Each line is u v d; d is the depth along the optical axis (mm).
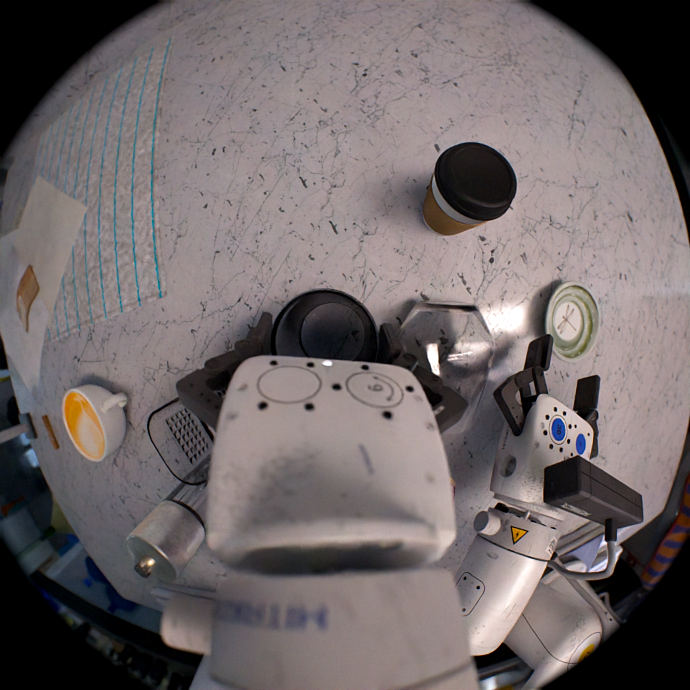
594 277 258
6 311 304
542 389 207
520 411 206
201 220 272
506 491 184
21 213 276
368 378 134
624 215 241
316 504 72
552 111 227
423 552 68
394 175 258
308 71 240
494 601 135
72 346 303
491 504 304
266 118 252
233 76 242
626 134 216
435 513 76
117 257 278
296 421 101
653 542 367
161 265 277
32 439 343
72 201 268
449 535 75
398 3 209
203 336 290
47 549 1539
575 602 118
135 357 298
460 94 236
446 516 76
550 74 214
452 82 233
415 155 253
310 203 266
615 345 268
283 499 73
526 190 251
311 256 274
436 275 271
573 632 89
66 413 251
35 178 262
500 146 244
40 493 1473
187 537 178
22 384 325
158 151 260
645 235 241
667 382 268
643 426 280
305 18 221
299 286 278
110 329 295
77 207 269
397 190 260
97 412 244
